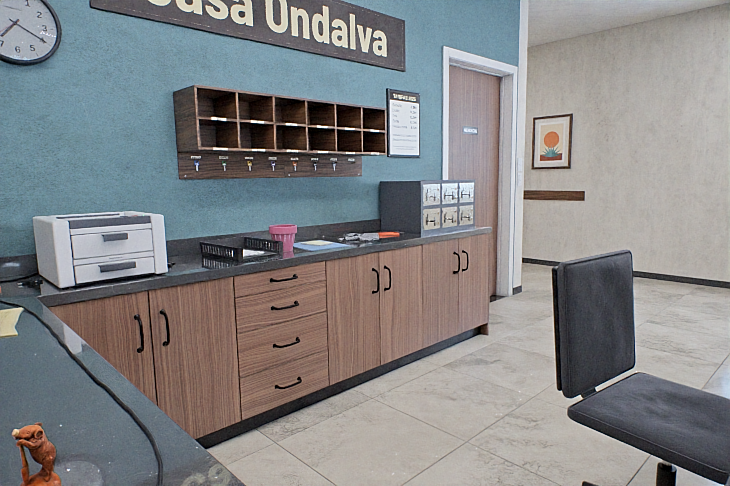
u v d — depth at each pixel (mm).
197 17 2302
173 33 2251
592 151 5579
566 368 1474
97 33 2035
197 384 1966
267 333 2179
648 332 3505
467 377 2779
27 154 1904
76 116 2008
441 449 2052
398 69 3282
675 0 4456
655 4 4553
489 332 3566
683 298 4429
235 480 585
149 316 1822
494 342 3356
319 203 2935
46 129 1940
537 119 5993
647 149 5164
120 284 1719
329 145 2717
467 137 4123
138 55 2154
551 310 4112
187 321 1913
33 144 1914
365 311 2602
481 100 4219
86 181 2055
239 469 1935
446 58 3634
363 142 3088
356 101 3070
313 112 2790
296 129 2593
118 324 1735
